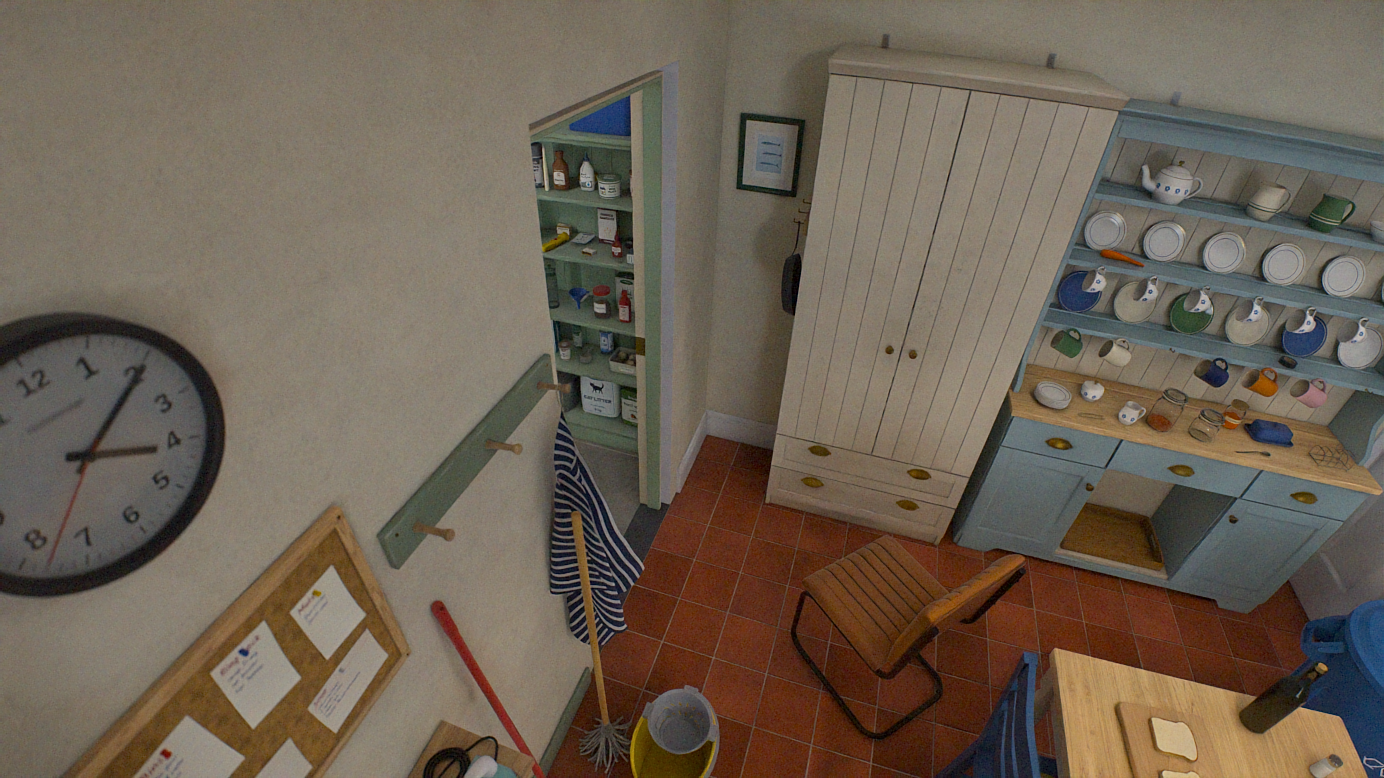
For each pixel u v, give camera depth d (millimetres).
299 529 842
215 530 710
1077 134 1782
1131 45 1940
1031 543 2814
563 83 1272
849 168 2074
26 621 521
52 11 448
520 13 1071
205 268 635
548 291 3322
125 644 621
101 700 602
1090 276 2254
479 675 1353
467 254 1092
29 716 533
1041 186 1902
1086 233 2287
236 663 756
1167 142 1900
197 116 587
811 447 2843
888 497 2871
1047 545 2790
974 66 1925
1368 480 2130
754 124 2506
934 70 1793
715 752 1957
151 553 592
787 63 2348
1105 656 2487
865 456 2774
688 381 2970
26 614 520
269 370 744
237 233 662
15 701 519
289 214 723
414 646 1181
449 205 1013
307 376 804
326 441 861
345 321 850
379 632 1043
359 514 959
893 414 2595
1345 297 2080
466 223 1069
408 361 1000
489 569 1424
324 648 912
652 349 2537
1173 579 2663
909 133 1946
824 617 2646
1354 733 1726
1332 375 2147
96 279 531
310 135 724
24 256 472
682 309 2584
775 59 2353
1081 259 2222
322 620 900
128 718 622
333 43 722
